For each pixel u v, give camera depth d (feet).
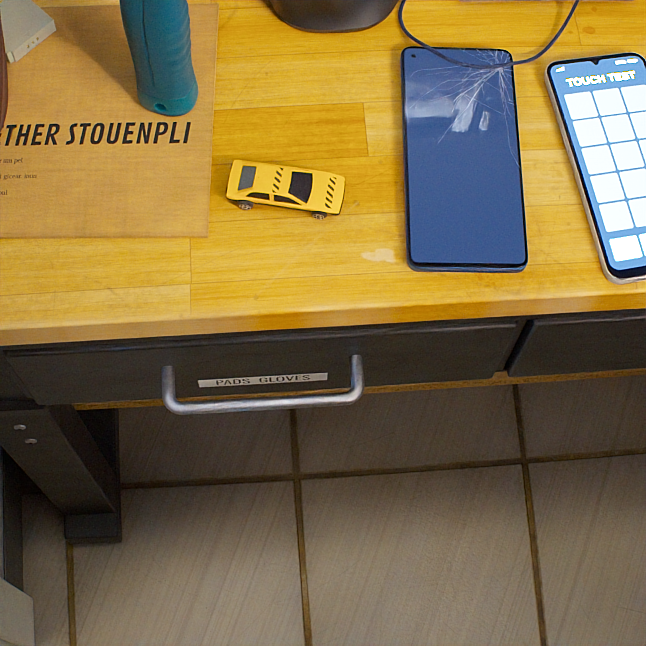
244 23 2.674
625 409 5.339
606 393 5.363
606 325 2.901
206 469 5.196
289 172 2.474
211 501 5.146
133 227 2.477
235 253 2.476
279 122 2.586
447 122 2.560
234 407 2.915
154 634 4.937
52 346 2.786
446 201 2.497
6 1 2.619
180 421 5.267
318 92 2.615
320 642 4.949
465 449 5.259
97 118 2.565
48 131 2.552
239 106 2.597
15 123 2.557
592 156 2.543
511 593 5.040
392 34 2.674
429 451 5.251
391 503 5.165
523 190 2.515
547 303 2.494
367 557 5.080
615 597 5.041
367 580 5.046
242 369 3.010
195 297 2.440
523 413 5.320
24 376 2.944
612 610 5.020
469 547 5.106
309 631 4.969
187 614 4.972
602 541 5.126
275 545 5.088
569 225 2.520
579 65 2.621
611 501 5.189
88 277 2.449
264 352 2.902
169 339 2.799
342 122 2.590
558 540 5.124
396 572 5.061
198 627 4.954
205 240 2.484
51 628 4.928
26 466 4.100
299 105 2.602
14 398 3.436
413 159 2.528
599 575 5.073
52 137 2.547
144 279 2.451
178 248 2.477
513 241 2.472
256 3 2.694
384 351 2.959
